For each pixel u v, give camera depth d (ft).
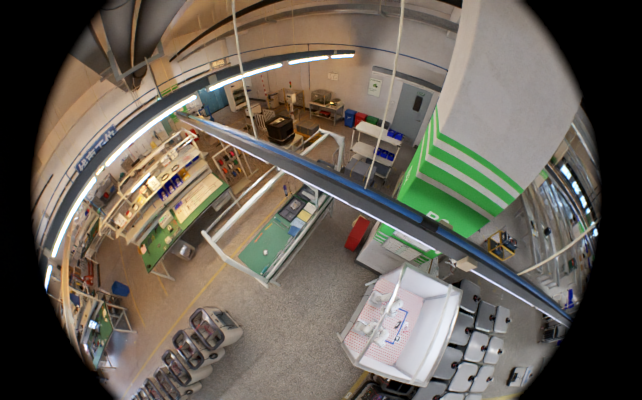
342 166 13.037
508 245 6.319
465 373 2.471
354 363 2.640
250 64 4.863
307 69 16.652
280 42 15.050
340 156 6.744
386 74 7.731
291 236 7.261
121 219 4.526
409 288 5.474
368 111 16.715
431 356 2.604
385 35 9.470
